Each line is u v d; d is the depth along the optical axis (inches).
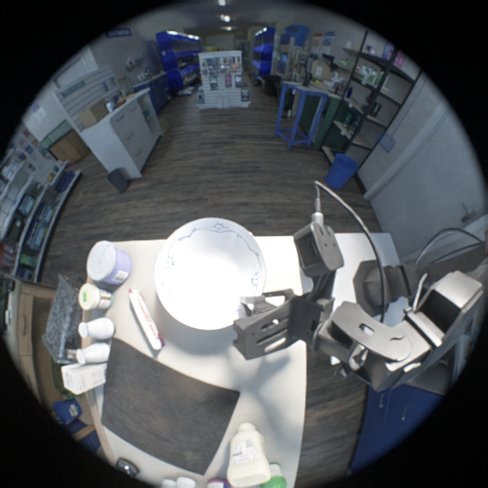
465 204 14.18
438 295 2.15
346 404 29.78
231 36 132.88
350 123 54.88
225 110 96.79
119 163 55.08
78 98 23.92
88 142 38.91
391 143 37.58
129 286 12.59
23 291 14.20
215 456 6.20
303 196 60.92
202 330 11.43
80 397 21.15
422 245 33.46
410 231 39.01
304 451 22.51
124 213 58.05
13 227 28.49
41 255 45.30
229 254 12.56
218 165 67.75
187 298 10.57
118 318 11.35
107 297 11.09
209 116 92.13
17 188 27.38
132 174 63.56
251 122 86.93
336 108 49.16
